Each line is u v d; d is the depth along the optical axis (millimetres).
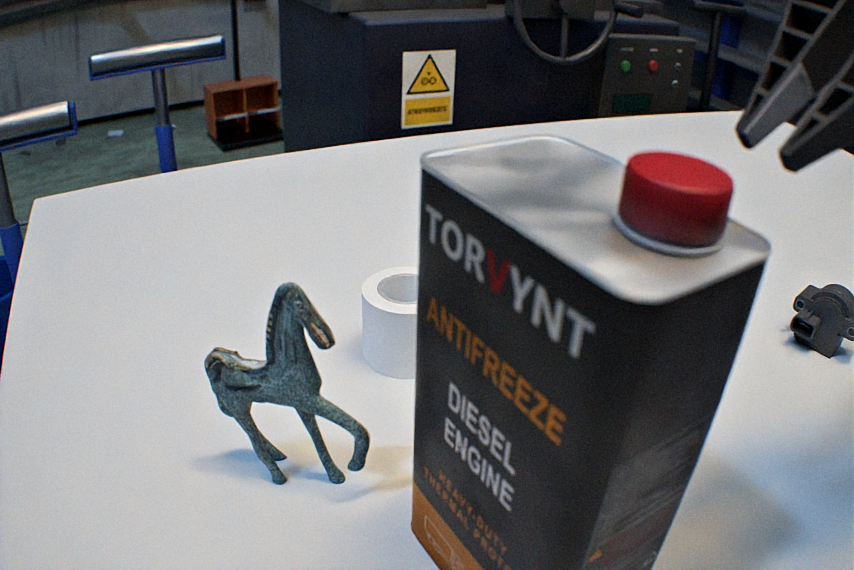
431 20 1088
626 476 190
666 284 160
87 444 355
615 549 217
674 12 3928
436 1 1171
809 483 346
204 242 571
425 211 226
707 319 171
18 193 2466
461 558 276
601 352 166
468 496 253
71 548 290
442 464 267
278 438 372
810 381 430
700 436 208
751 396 416
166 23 3113
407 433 381
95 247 559
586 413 177
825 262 590
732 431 387
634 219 176
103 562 287
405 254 563
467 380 230
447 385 244
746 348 463
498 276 197
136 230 588
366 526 322
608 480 186
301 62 1465
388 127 1158
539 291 181
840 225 672
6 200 968
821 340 455
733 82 3640
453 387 241
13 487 318
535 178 215
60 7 2741
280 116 3300
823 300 444
